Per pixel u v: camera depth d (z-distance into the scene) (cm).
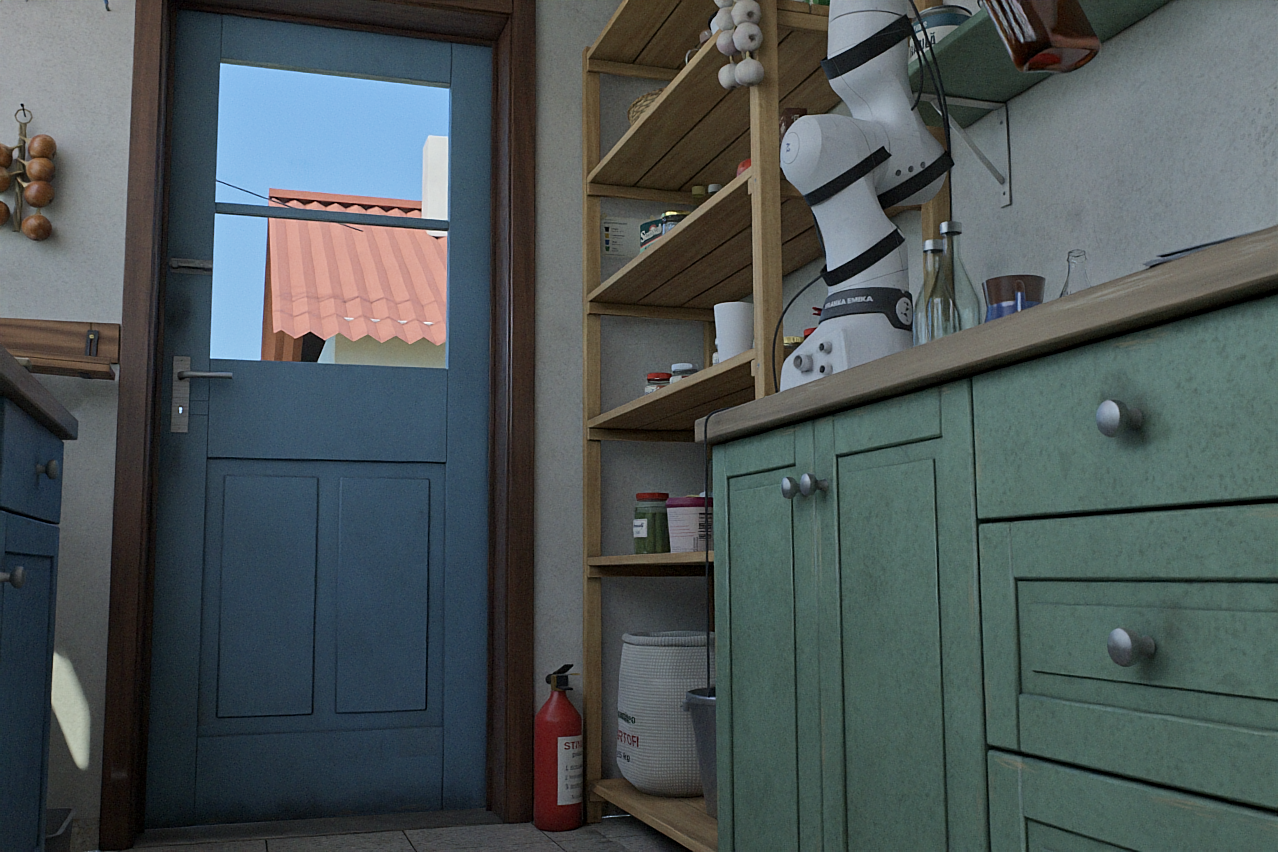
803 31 215.8
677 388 240.3
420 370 313.7
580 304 311.9
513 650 295.4
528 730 294.3
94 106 282.1
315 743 295.9
